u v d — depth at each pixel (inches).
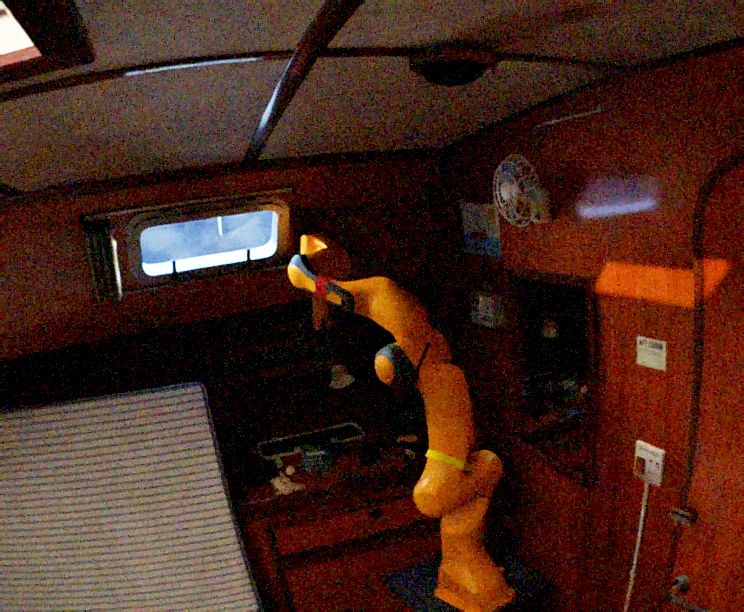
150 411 53.49
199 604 48.50
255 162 55.75
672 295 35.30
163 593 47.75
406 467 63.93
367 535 63.09
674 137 32.45
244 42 23.33
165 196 53.15
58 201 46.96
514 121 51.11
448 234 69.39
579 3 21.44
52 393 70.90
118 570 47.08
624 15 22.84
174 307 61.43
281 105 36.07
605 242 41.80
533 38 27.53
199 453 53.72
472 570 47.30
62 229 48.76
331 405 90.63
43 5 12.40
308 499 60.09
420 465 64.40
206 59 24.35
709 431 27.96
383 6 21.17
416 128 52.62
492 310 58.45
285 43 24.61
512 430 60.60
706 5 19.86
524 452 58.47
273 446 77.57
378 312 51.08
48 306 51.96
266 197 58.73
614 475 43.39
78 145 34.58
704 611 25.33
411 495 64.33
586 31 26.02
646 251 37.36
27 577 43.27
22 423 48.71
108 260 52.93
